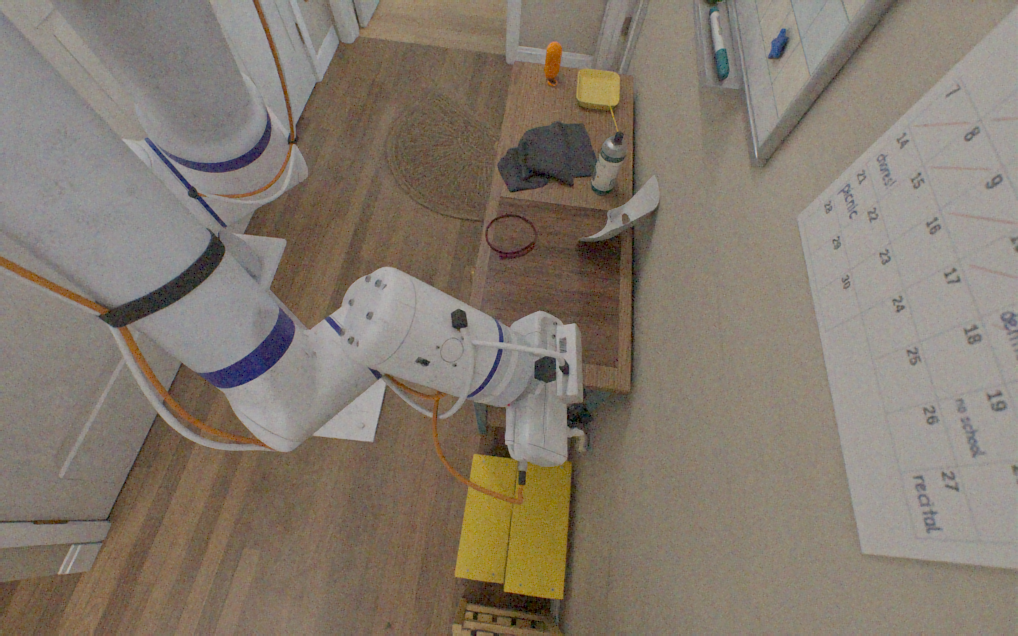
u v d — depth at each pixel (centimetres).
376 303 37.1
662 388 66.1
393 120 210.6
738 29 54.3
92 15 37.0
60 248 28.1
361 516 136.6
